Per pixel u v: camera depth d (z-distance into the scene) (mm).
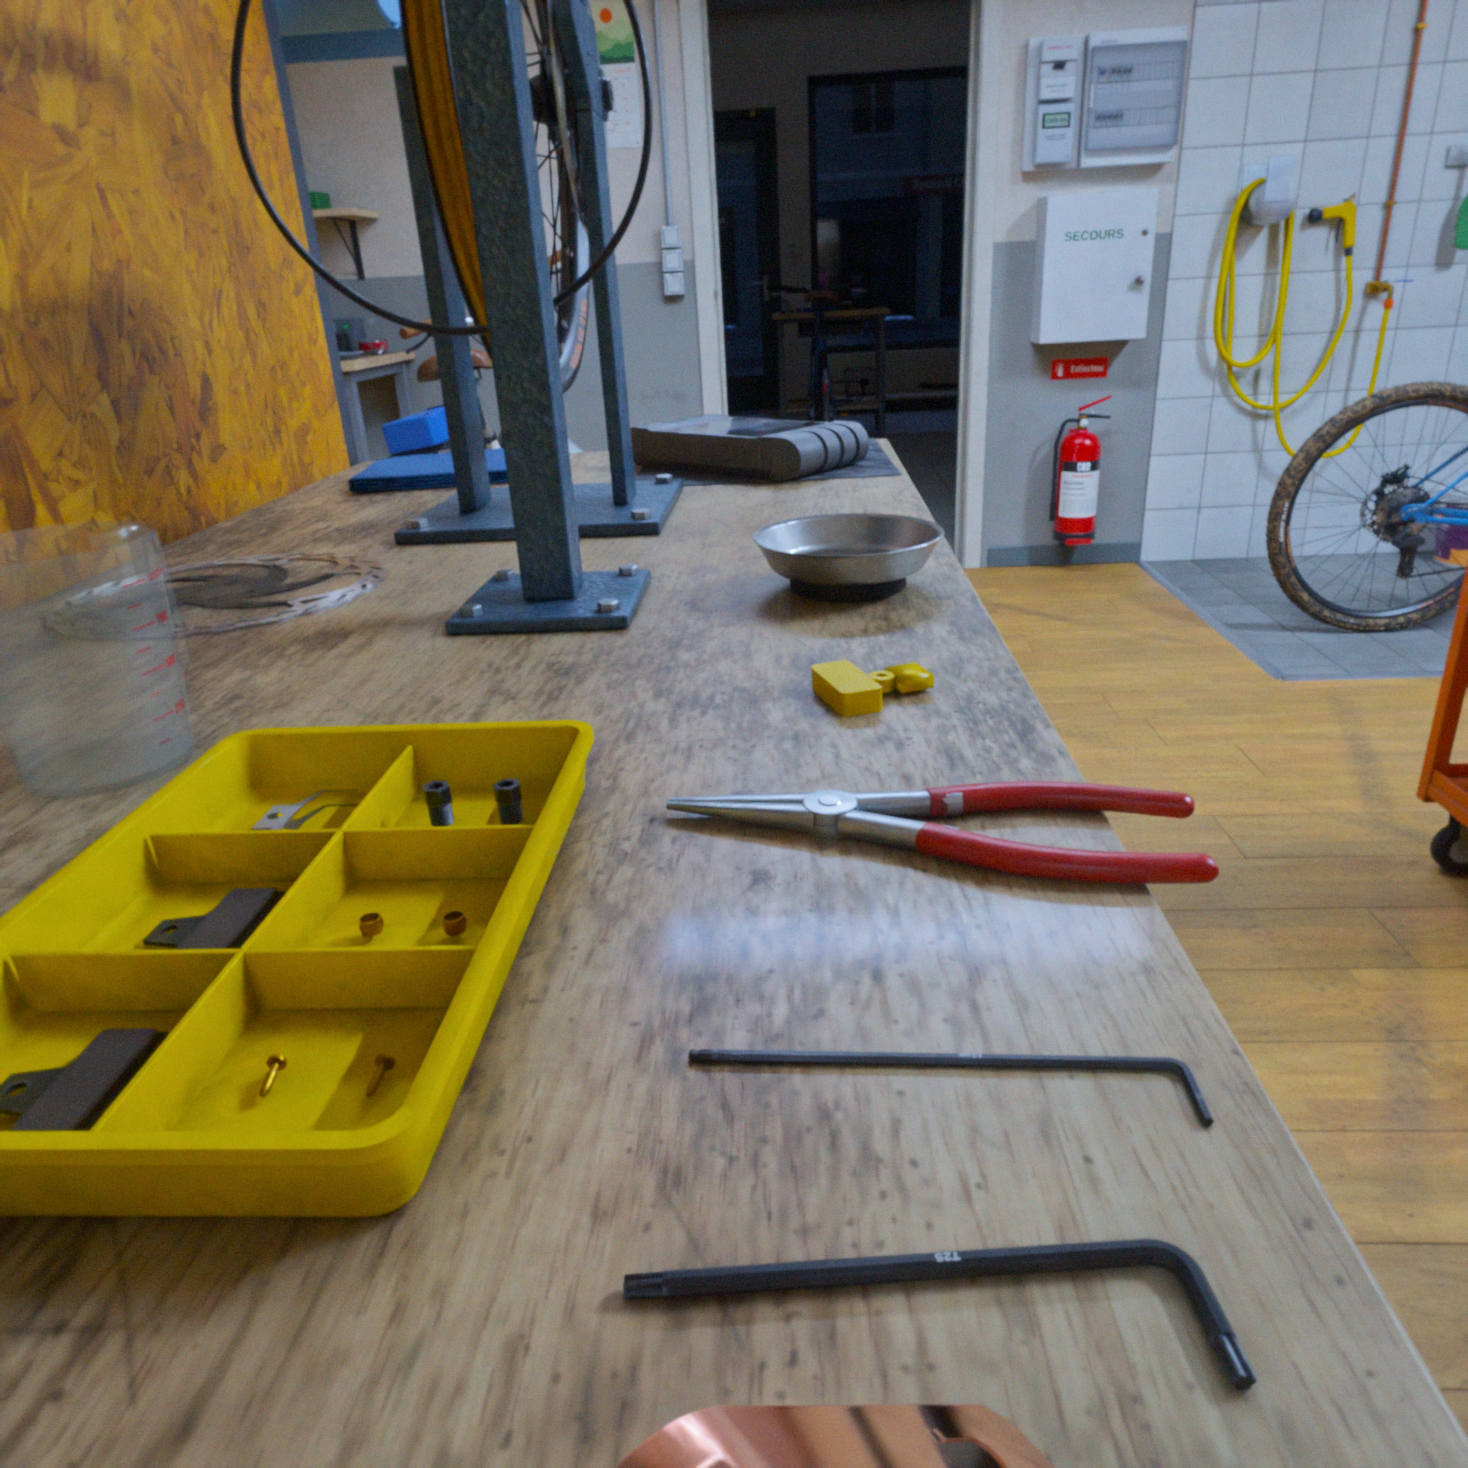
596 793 384
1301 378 3781
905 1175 214
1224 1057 241
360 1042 258
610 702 468
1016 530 4052
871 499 861
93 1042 254
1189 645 3166
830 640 532
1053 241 3522
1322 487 3925
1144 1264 191
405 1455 167
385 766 388
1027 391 3853
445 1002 268
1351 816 2163
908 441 7289
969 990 268
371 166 3675
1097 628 3356
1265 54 3407
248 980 267
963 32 8230
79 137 751
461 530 785
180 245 872
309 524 884
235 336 953
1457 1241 1231
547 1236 205
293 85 3590
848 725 430
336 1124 233
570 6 671
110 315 780
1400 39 3374
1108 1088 234
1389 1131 1390
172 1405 177
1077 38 3344
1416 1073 1483
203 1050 247
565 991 276
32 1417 176
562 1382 177
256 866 330
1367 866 1985
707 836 350
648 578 644
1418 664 2927
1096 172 3569
